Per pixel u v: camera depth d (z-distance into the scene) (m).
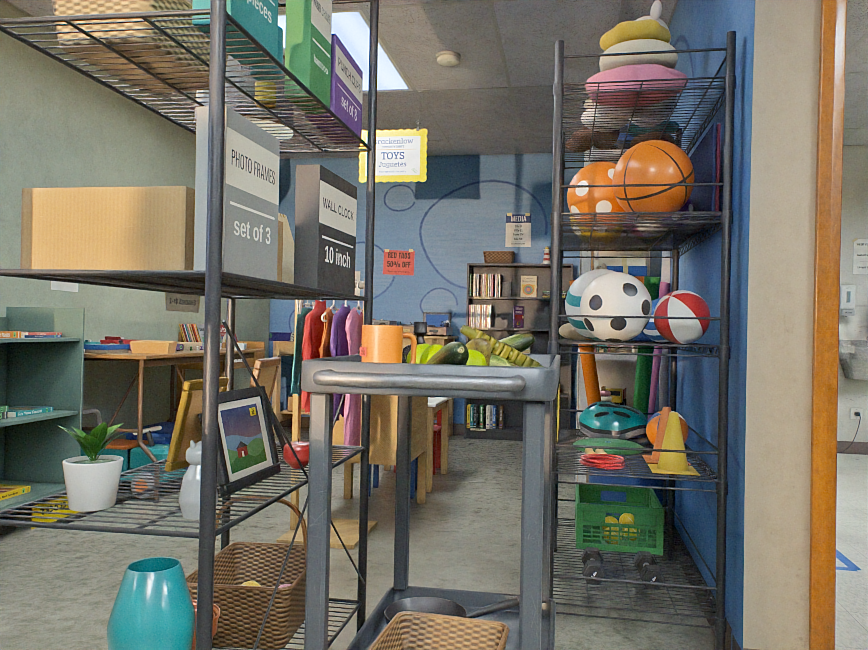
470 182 6.381
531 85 4.564
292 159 6.666
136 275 1.199
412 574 2.731
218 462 1.415
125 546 3.013
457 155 6.403
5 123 3.557
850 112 5.008
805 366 1.904
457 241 6.396
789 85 1.917
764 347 1.922
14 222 3.622
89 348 3.656
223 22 1.163
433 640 1.557
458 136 5.793
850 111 4.986
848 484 4.615
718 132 2.118
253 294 1.993
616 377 4.341
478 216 6.366
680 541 2.777
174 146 5.048
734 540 2.031
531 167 6.290
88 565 2.773
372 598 2.482
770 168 1.923
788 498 1.909
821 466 1.881
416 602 1.874
